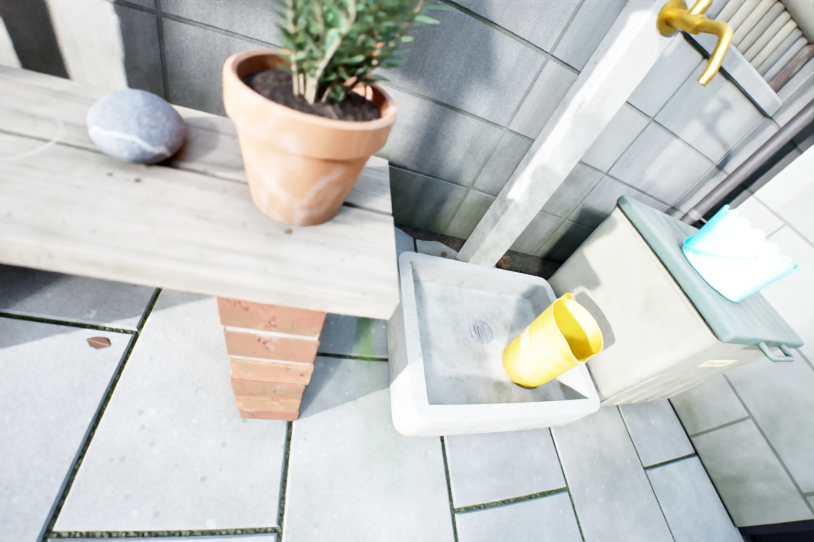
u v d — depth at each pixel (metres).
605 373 0.707
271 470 0.459
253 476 0.444
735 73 0.693
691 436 0.863
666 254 0.615
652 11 0.417
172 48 0.553
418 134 0.777
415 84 0.682
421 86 0.687
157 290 0.571
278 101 0.204
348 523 0.450
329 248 0.266
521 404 0.594
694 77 0.711
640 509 0.646
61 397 0.398
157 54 0.556
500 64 0.665
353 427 0.556
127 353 0.480
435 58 0.643
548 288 0.891
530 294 0.922
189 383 0.491
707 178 0.983
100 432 0.395
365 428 0.563
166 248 0.204
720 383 0.825
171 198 0.233
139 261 0.191
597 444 0.730
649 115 0.787
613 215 0.763
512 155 0.851
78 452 0.370
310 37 0.190
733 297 0.562
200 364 0.518
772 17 0.627
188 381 0.492
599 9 0.588
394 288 0.266
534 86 0.709
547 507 0.580
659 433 0.834
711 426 0.820
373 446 0.546
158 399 0.455
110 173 0.222
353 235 0.288
